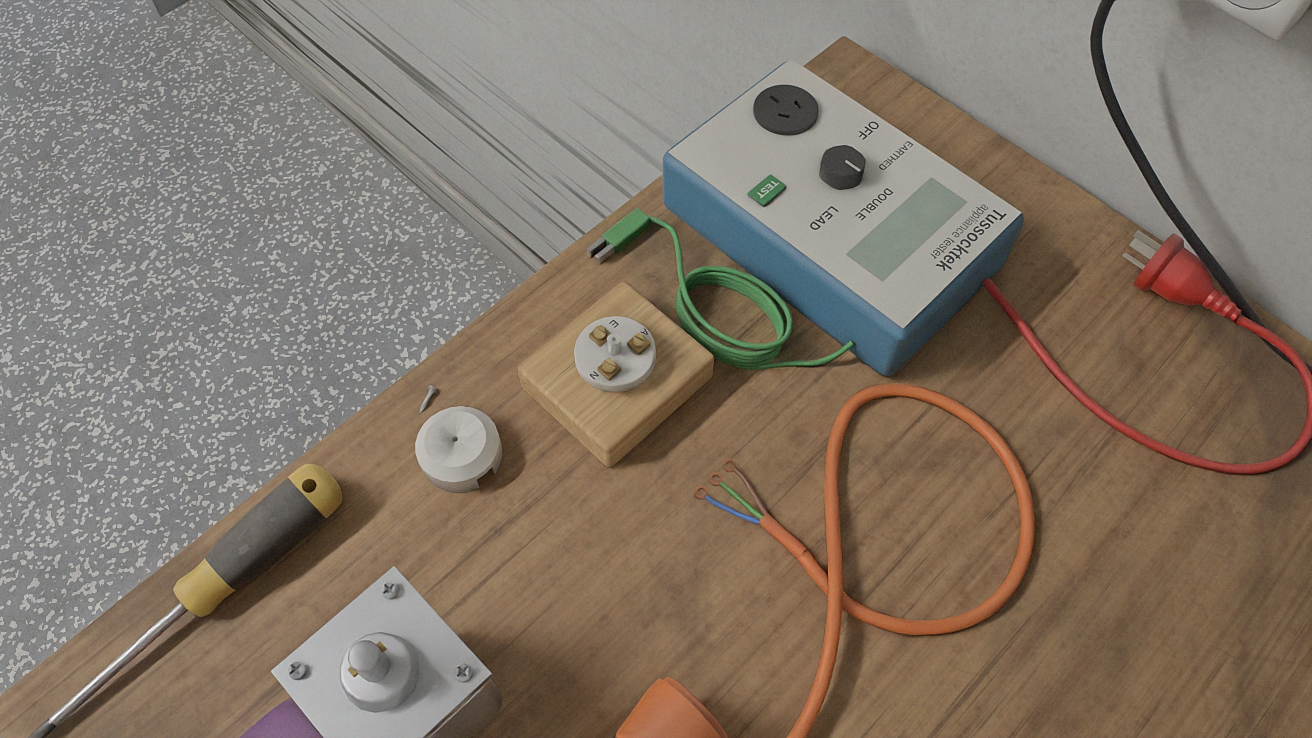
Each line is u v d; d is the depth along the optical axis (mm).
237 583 556
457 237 1821
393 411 627
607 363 591
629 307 633
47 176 1907
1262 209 640
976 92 760
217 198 1873
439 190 1794
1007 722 530
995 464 606
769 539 584
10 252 1816
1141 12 617
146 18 2128
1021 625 557
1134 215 722
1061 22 665
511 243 1701
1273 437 613
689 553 580
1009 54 714
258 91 2011
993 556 577
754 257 653
